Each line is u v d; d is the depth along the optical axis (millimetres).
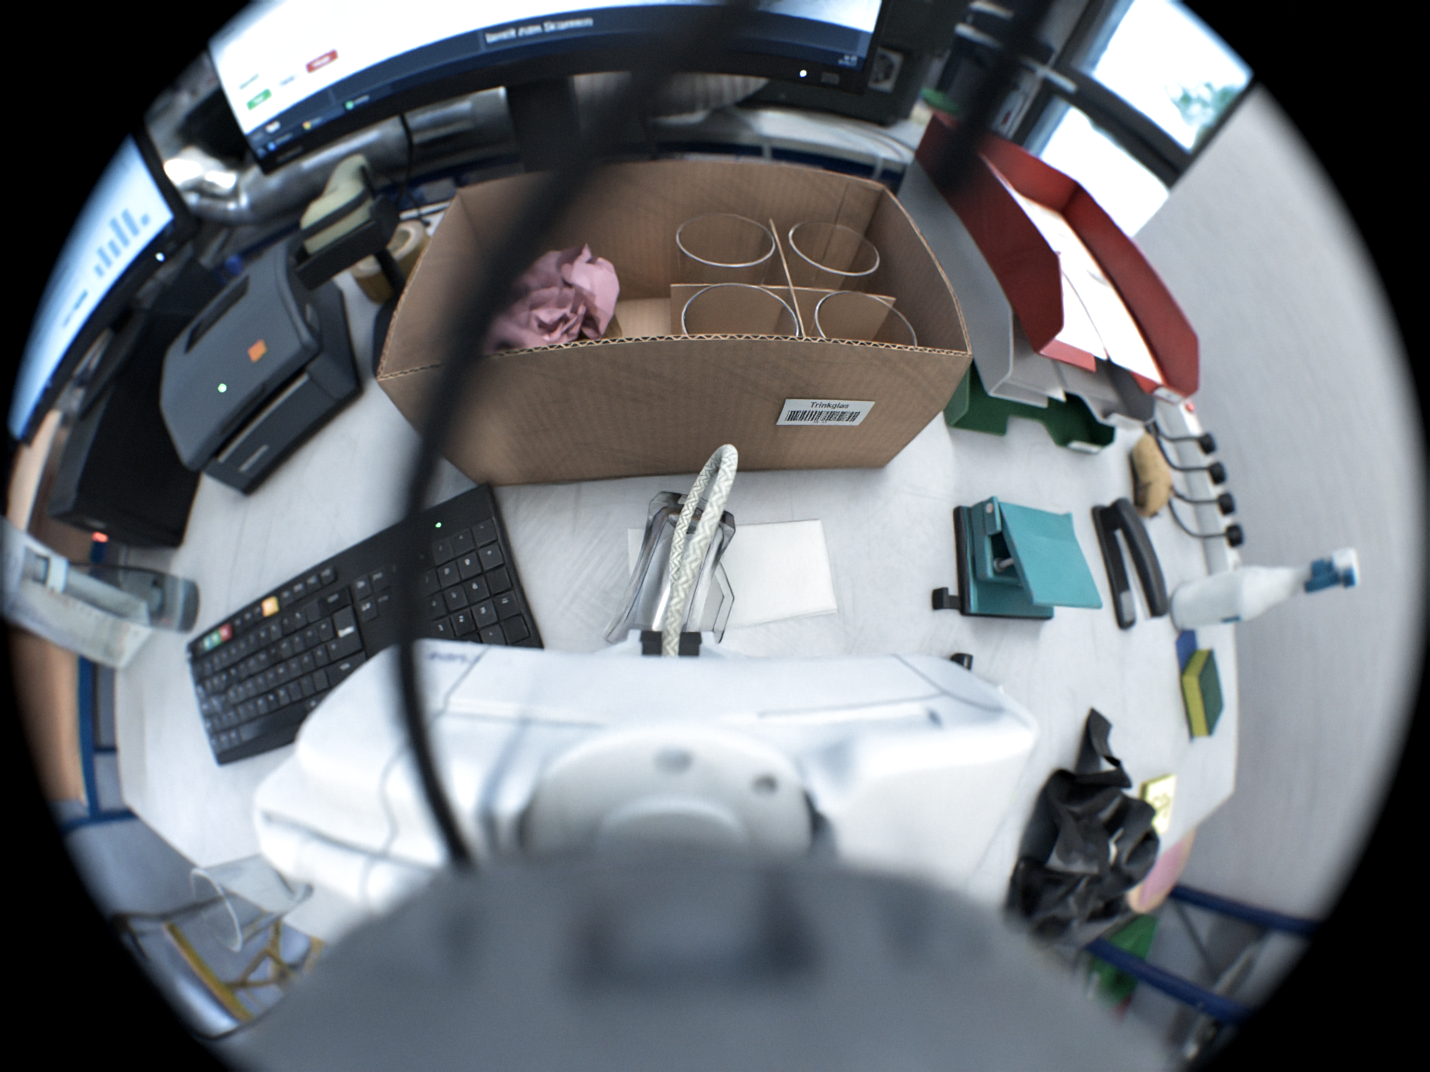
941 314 231
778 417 260
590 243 300
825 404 244
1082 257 310
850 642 307
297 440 301
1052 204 336
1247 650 480
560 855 71
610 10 124
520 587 282
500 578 274
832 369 211
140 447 187
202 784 202
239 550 278
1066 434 384
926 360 204
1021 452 372
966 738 71
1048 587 252
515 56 144
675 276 351
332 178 192
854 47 146
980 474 358
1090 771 287
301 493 302
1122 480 383
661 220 286
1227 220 339
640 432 265
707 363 202
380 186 491
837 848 68
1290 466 366
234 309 196
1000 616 312
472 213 242
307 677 238
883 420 268
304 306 240
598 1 116
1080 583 258
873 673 123
